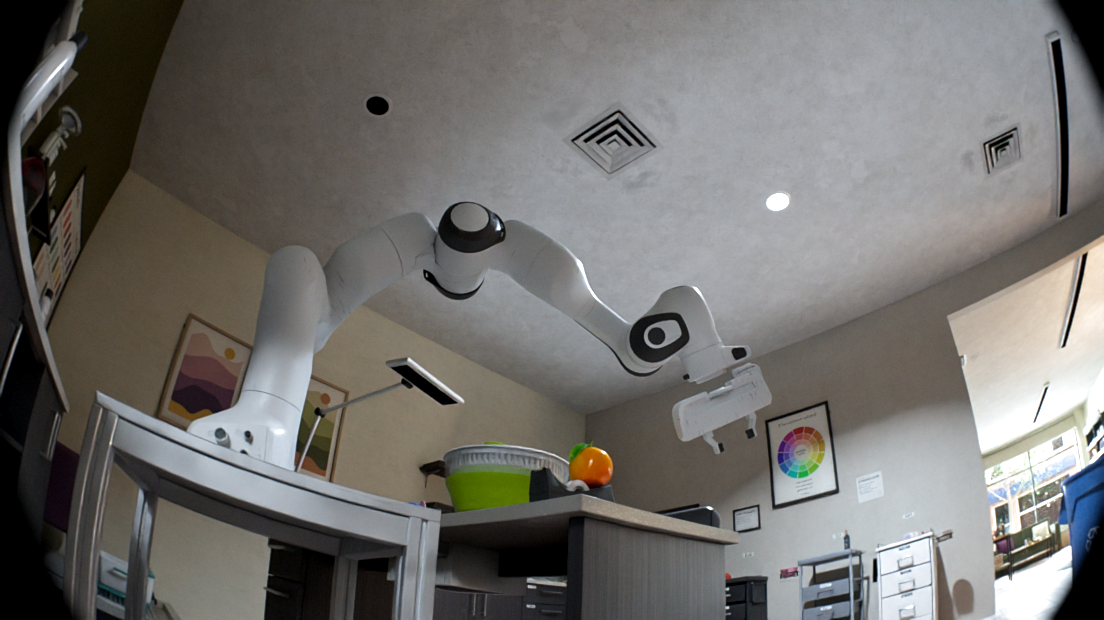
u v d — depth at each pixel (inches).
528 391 201.43
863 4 71.73
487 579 40.96
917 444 123.11
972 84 78.96
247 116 97.61
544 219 125.69
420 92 95.92
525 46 87.56
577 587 26.15
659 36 84.44
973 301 125.09
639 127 101.89
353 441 139.94
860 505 128.12
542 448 195.78
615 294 149.66
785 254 131.66
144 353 99.60
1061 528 225.69
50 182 46.43
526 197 119.83
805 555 132.85
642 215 123.17
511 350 178.15
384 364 157.78
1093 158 81.71
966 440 111.63
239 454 19.95
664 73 90.99
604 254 135.52
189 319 112.15
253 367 29.16
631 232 128.23
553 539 35.78
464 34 85.32
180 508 93.69
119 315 96.19
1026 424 264.92
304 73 90.08
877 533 120.10
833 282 140.29
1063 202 96.52
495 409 185.69
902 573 95.97
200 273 119.04
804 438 151.03
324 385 138.94
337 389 141.57
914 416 127.41
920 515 112.85
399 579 22.46
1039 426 274.80
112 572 56.30
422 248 38.39
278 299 29.90
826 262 133.17
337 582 33.40
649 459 189.73
